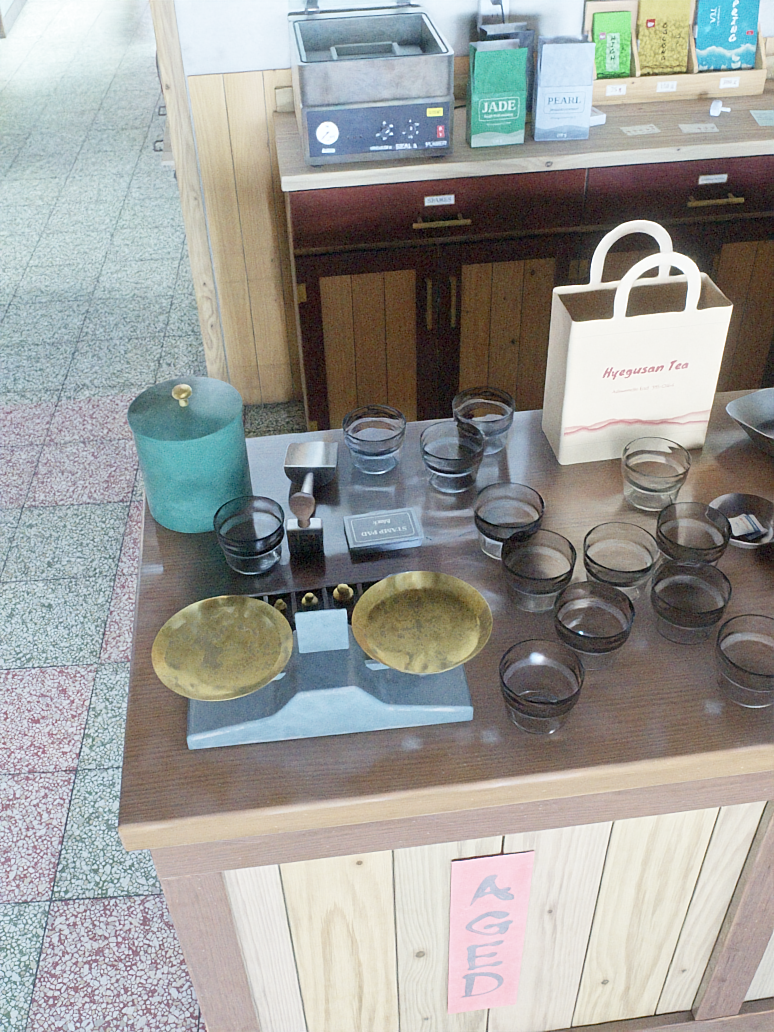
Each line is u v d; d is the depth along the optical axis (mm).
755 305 2702
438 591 1140
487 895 1279
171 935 1895
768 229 2556
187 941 1229
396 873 1229
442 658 1069
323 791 1066
